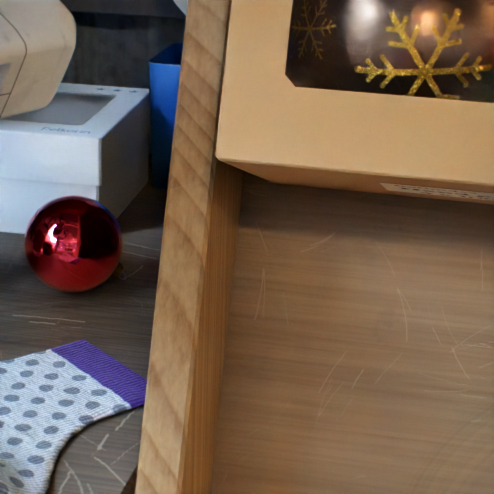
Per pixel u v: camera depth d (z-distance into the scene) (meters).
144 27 1.144
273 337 0.523
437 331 0.511
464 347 0.508
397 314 0.514
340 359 0.518
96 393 0.622
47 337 0.691
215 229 0.481
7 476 0.531
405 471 0.512
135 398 0.618
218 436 0.526
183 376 0.468
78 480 0.551
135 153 0.919
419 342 0.512
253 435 0.524
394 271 0.514
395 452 0.513
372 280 0.516
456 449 0.508
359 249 0.517
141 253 0.819
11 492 0.523
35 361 0.654
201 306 0.471
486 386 0.506
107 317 0.720
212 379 0.505
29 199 0.837
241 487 0.524
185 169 0.470
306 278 0.521
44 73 0.410
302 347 0.521
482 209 0.508
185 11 0.918
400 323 0.513
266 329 0.524
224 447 0.526
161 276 0.471
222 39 0.469
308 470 0.519
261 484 0.523
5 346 0.678
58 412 0.602
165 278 0.471
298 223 0.522
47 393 0.620
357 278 0.517
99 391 0.624
